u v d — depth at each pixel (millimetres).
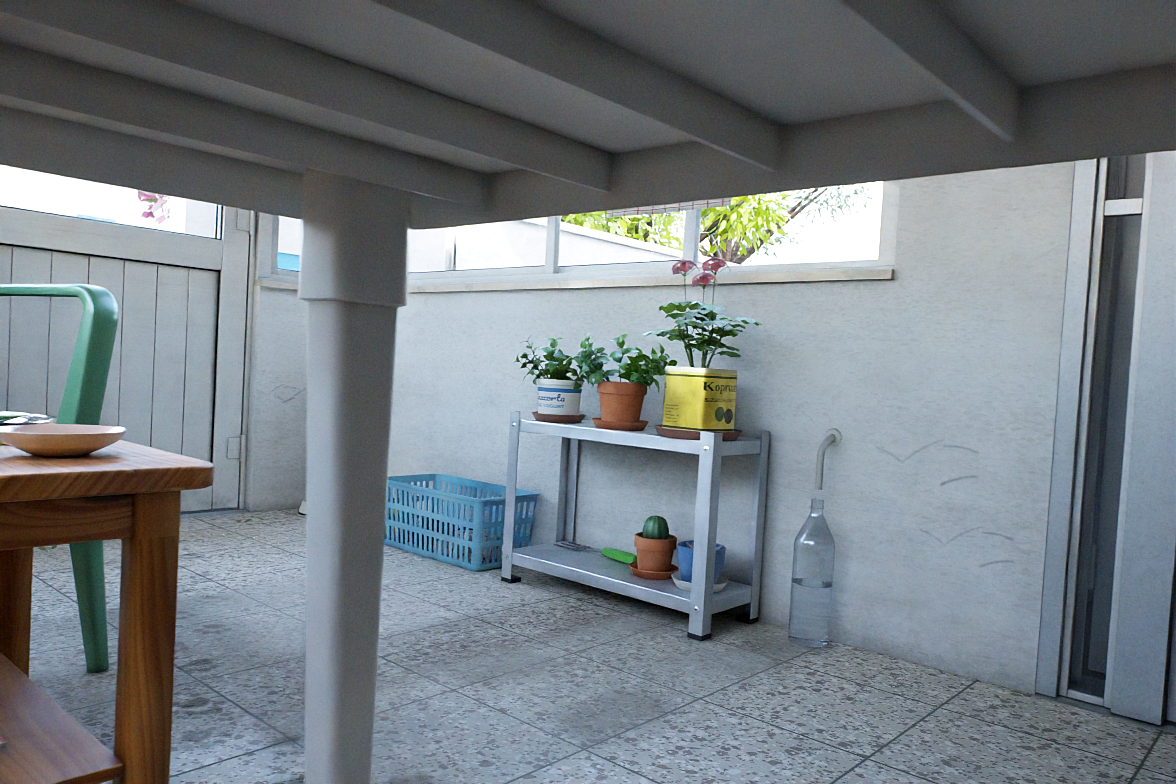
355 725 735
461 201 694
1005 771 1269
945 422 1712
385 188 688
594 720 1370
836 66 426
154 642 862
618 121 541
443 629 1791
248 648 1611
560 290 2423
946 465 1710
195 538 2513
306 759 747
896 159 488
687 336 1904
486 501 2281
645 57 428
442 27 335
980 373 1669
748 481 2011
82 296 1430
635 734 1325
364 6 385
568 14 381
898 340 1778
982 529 1663
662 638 1814
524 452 2512
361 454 704
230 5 393
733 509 2037
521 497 2376
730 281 2033
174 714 1304
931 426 1731
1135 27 362
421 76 476
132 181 654
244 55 416
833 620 1866
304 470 3113
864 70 429
